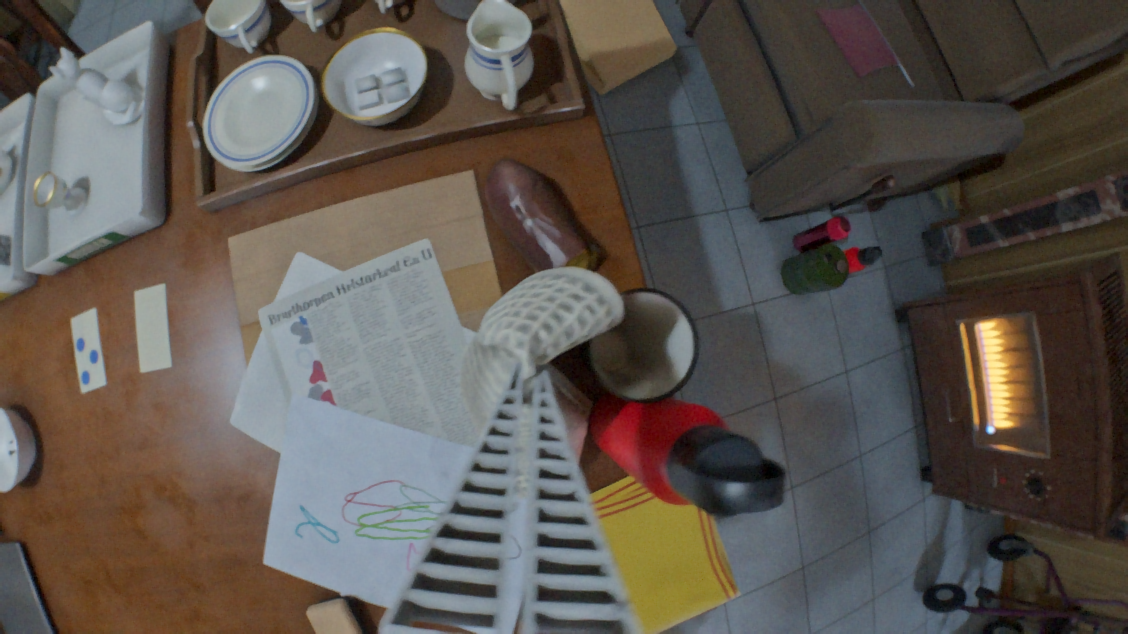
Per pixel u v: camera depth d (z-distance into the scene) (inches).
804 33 36.87
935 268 57.57
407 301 18.31
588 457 18.88
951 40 36.51
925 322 49.38
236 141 16.73
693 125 53.98
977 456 43.10
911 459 54.51
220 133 16.51
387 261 18.35
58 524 15.02
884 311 55.52
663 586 18.46
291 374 17.45
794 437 52.32
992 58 32.85
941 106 31.67
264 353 17.39
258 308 17.52
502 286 19.03
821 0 37.77
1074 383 29.39
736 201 53.79
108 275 16.67
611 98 52.94
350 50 17.21
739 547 50.40
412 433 18.00
